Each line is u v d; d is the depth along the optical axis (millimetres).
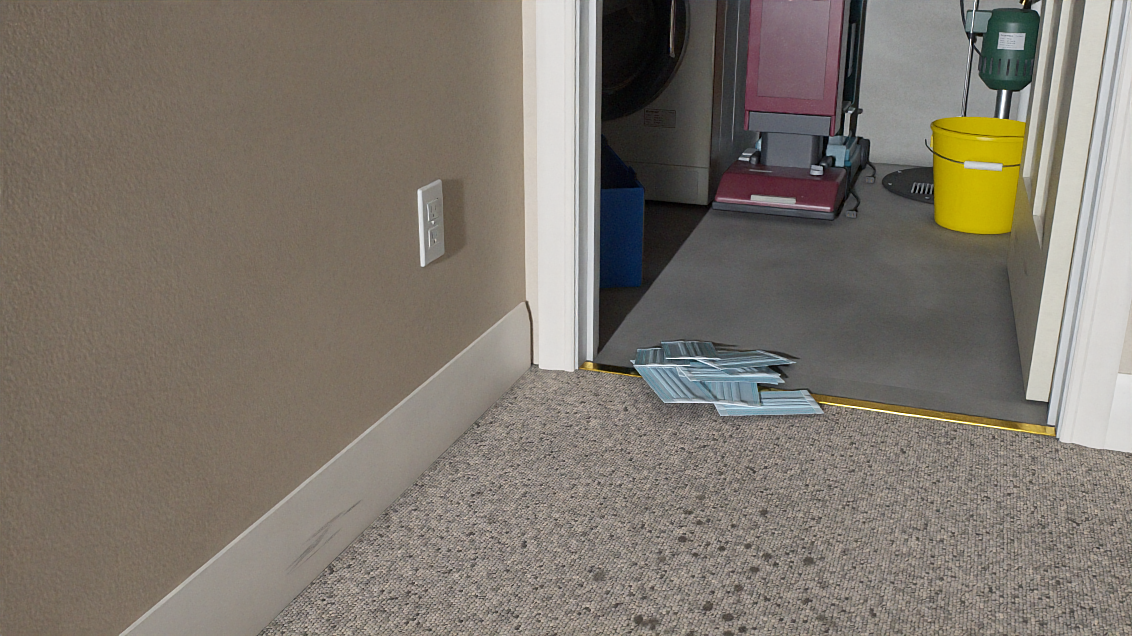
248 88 1179
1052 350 1852
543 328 2009
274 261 1263
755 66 3036
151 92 1040
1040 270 1888
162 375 1104
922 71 3521
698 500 1589
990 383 1974
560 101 1865
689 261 2645
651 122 3059
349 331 1441
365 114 1413
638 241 2433
